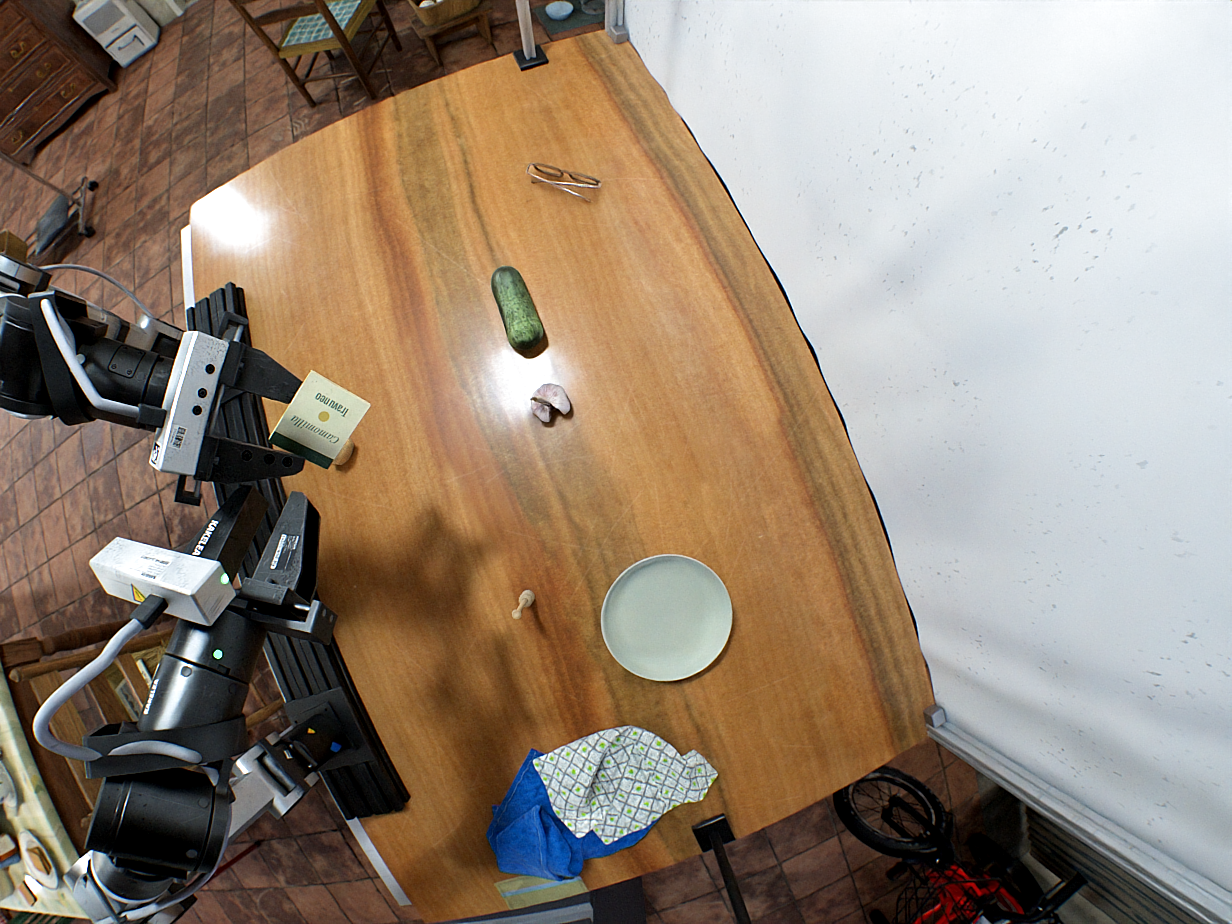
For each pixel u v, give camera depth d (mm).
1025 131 238
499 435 686
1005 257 314
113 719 636
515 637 653
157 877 137
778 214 631
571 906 695
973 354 393
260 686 1321
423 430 685
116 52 1536
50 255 1510
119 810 123
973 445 434
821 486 686
